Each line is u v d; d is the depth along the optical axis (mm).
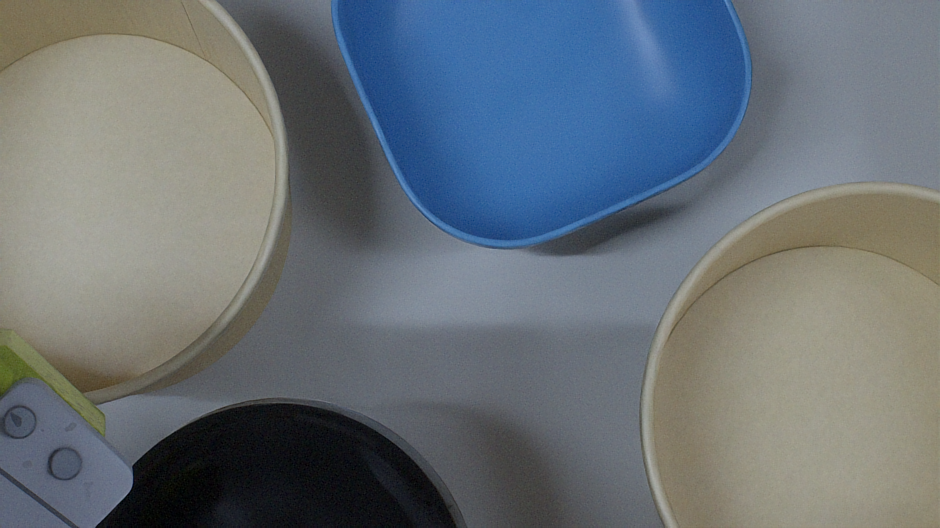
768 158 494
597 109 491
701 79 483
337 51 498
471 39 493
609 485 482
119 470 313
